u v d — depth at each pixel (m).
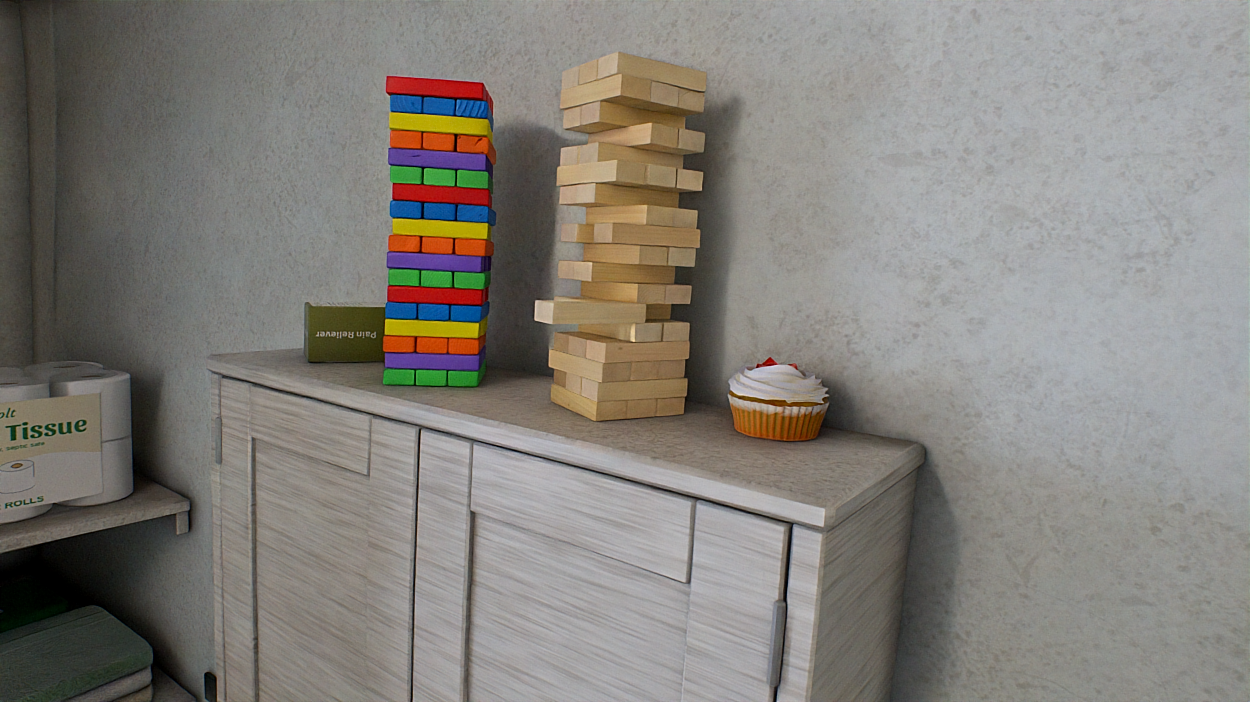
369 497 0.592
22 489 0.996
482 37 0.731
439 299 0.612
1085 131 0.444
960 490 0.498
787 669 0.390
